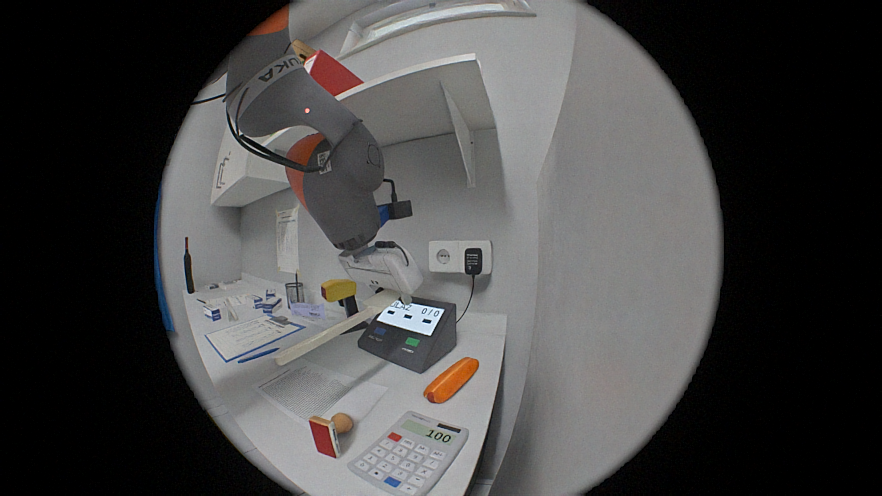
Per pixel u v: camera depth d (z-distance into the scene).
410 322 0.499
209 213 0.852
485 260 0.556
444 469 0.158
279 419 0.196
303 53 0.659
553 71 0.481
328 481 0.110
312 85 0.206
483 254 0.557
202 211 0.786
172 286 0.483
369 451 0.179
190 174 0.611
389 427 0.246
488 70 0.553
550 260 0.308
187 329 0.557
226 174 0.668
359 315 0.350
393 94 0.392
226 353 0.303
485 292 0.602
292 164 0.236
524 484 0.125
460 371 0.362
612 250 0.094
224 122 0.789
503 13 0.478
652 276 0.053
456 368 0.373
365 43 0.679
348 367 0.406
